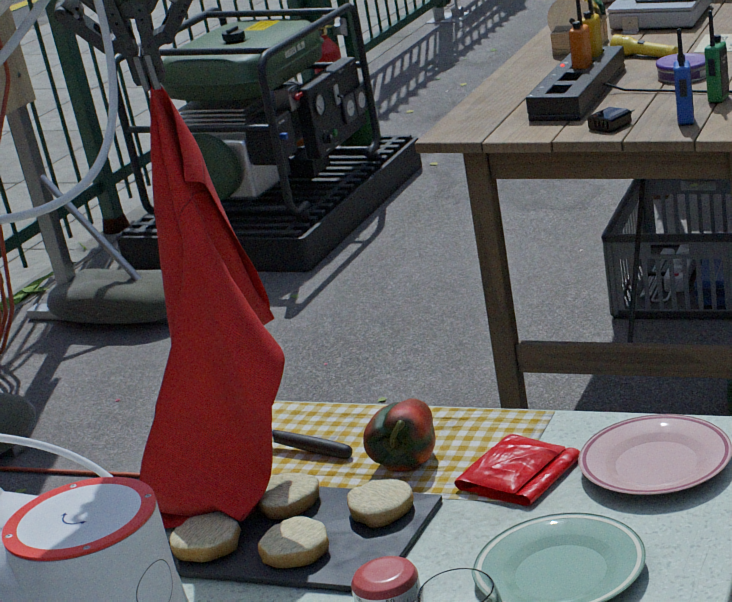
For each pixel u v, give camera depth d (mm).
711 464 1527
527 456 1554
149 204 4246
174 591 1158
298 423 1710
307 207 4236
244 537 1476
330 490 1548
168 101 1369
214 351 1432
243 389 1413
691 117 2716
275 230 4155
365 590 1291
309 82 4334
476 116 2883
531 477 1531
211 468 1494
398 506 1469
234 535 1445
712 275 3608
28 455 3282
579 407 3292
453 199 4636
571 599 1335
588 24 3018
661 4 3415
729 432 1615
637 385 3369
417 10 6608
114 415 3431
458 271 4084
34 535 1103
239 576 1413
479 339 3663
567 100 2787
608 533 1423
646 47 3179
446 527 1481
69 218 4745
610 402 3303
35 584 1088
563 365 3067
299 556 1408
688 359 2998
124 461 3223
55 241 3862
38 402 3525
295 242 4121
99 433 3354
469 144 2733
